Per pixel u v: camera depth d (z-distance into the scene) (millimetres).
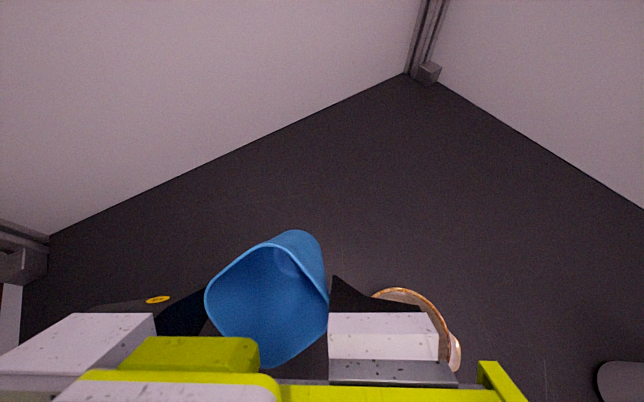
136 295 352
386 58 534
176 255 381
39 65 266
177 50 322
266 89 433
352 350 82
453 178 422
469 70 493
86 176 377
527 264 339
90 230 416
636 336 287
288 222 399
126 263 380
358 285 339
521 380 273
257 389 53
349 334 81
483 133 473
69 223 419
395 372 76
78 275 374
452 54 507
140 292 354
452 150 456
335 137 494
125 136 365
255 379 55
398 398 69
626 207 373
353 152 470
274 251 229
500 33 418
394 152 463
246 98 425
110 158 377
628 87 324
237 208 420
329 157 467
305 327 147
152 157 412
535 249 349
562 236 356
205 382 55
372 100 548
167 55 320
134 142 379
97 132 342
